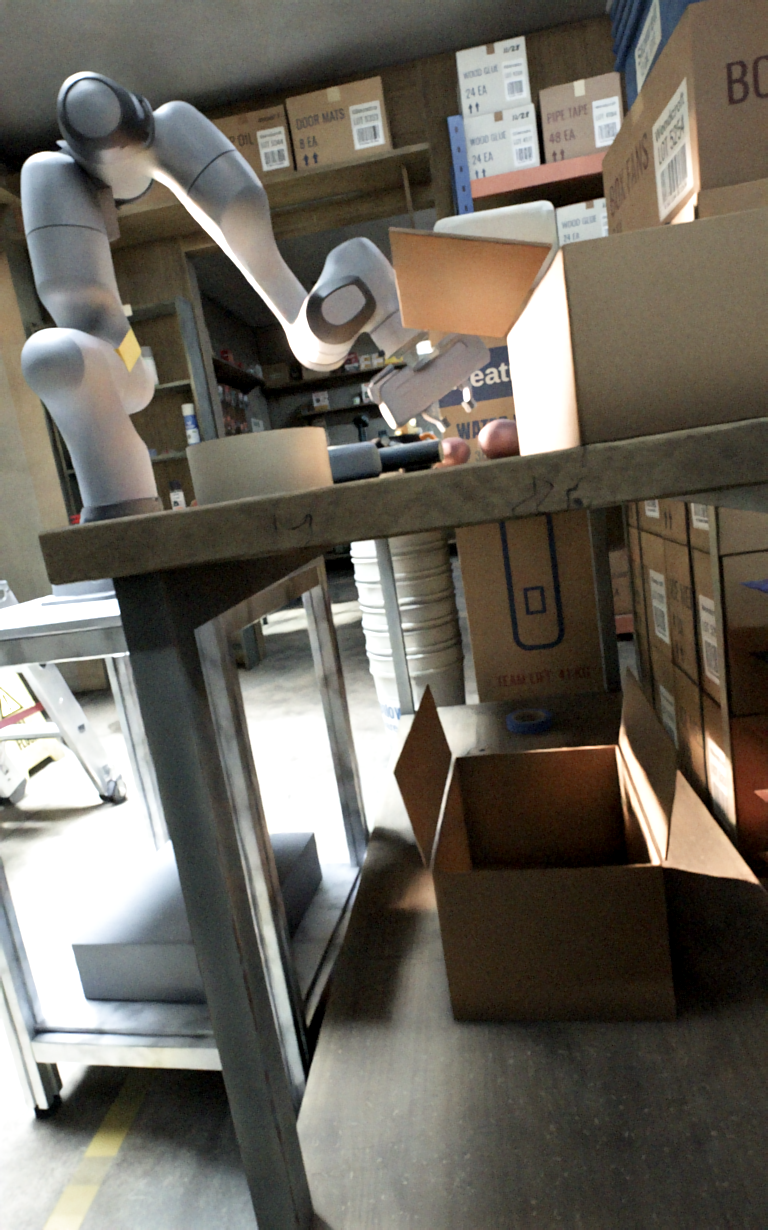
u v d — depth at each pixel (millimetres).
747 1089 704
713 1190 615
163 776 537
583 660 1989
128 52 2897
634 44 1454
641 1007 801
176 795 539
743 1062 734
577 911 791
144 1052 999
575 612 1964
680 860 1102
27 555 3748
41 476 3652
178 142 972
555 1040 798
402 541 1991
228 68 3105
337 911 1225
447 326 714
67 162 966
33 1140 1034
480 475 437
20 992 1032
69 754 2807
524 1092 739
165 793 540
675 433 421
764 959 871
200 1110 1041
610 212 1631
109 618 860
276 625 4989
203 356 3635
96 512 1030
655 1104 703
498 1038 814
